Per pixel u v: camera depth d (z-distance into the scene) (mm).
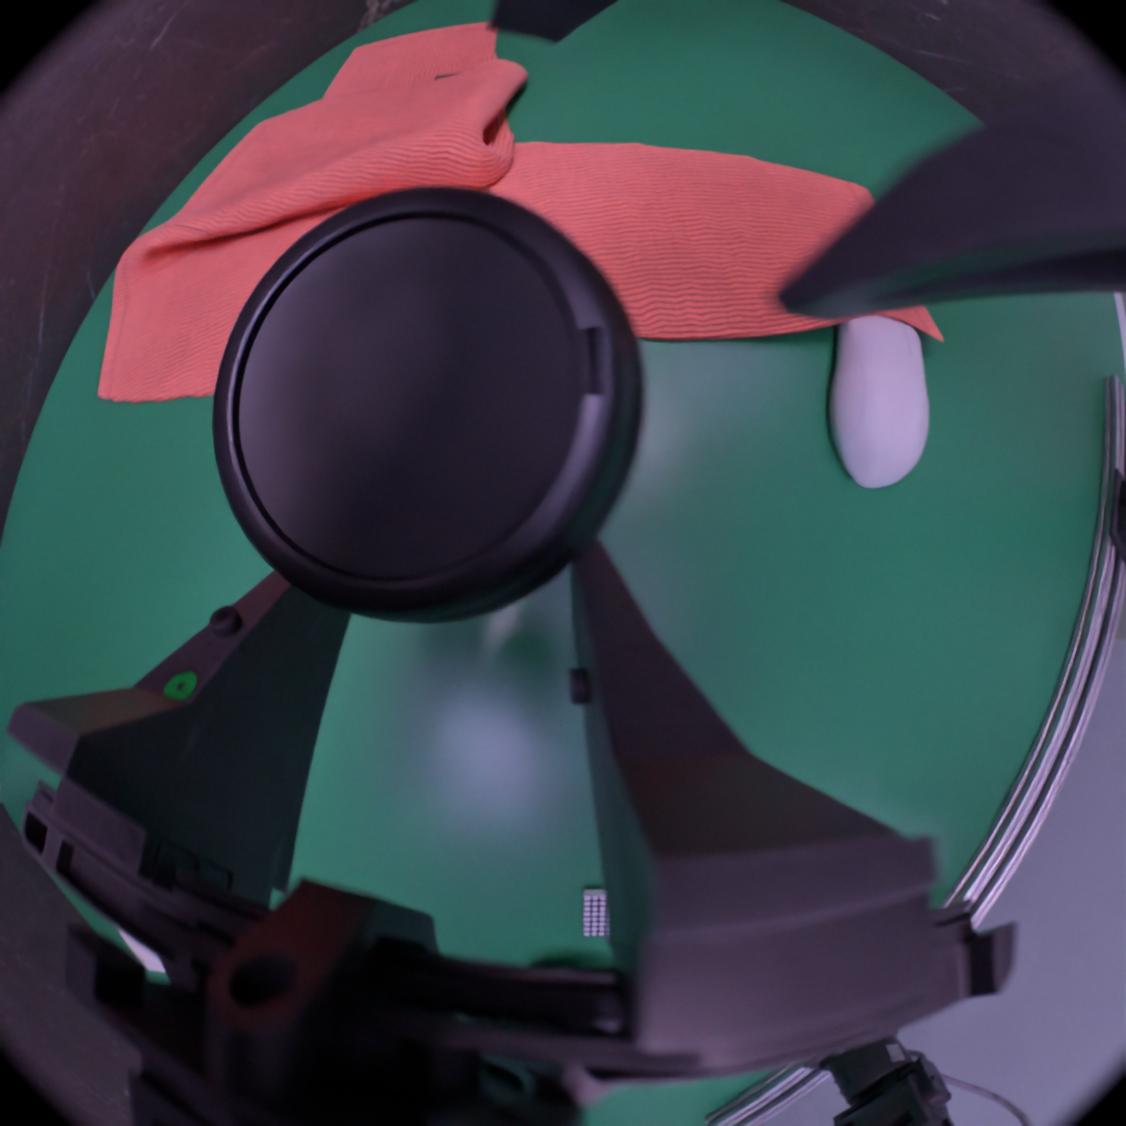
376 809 235
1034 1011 234
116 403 237
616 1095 232
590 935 224
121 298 230
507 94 216
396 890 234
